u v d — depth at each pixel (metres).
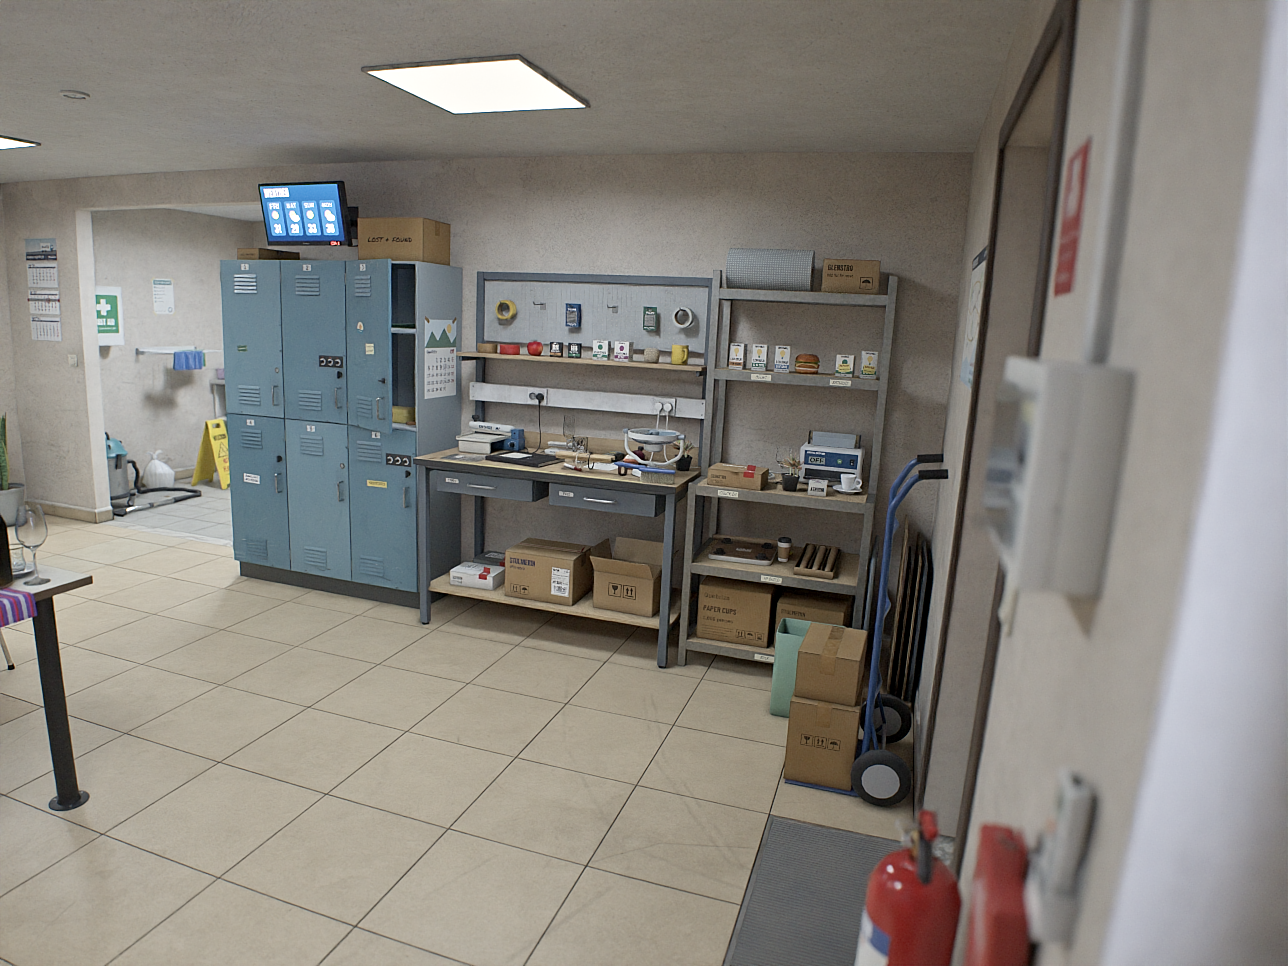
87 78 2.787
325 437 4.207
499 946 1.969
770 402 3.911
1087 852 0.688
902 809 2.641
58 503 5.633
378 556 4.233
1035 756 0.955
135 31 2.296
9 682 3.141
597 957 1.951
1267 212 0.492
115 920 1.944
